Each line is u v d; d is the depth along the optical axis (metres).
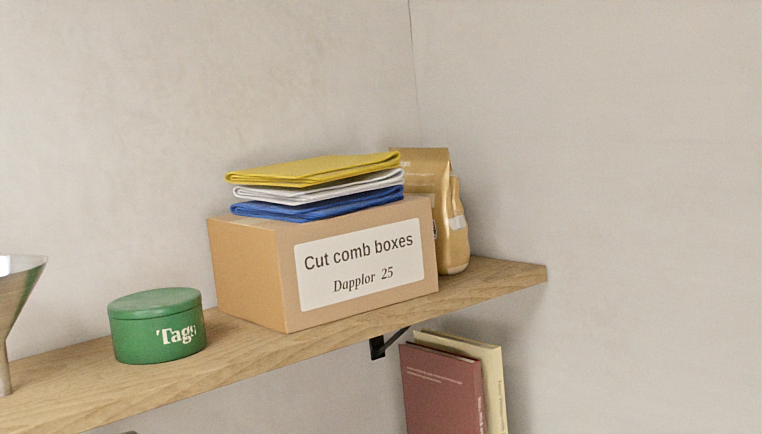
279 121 1.300
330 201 1.158
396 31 1.413
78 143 1.132
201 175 1.234
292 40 1.304
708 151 1.084
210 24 1.227
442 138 1.420
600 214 1.219
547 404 1.353
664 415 1.199
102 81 1.145
